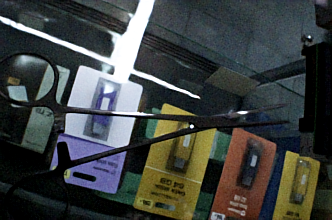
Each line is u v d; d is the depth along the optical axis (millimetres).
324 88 221
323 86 222
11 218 156
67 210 168
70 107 175
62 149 170
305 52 245
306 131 236
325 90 221
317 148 217
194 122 202
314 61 235
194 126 202
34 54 170
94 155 177
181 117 199
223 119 210
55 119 172
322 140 215
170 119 196
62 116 174
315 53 236
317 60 231
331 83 226
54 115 172
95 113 179
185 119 200
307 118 232
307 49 243
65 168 170
